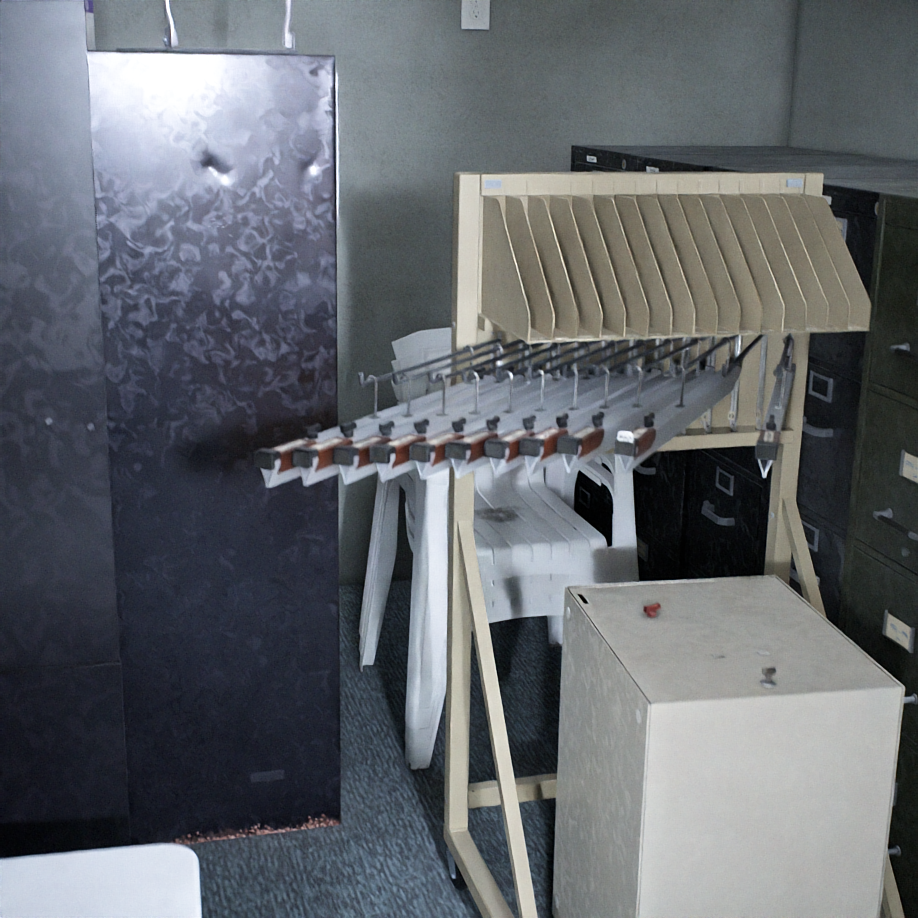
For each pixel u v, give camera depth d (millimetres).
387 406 4108
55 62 1583
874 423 2462
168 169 2441
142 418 2544
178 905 1349
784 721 1960
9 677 1756
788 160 3417
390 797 2987
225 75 2425
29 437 1685
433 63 3881
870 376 2466
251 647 2719
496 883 2676
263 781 2802
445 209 4000
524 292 2267
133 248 2461
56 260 1639
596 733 2178
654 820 1964
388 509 3482
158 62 2390
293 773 2815
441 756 3171
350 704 3424
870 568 2502
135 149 2417
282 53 2521
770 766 1976
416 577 3057
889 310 2398
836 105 3949
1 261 1623
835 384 2653
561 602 3140
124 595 2622
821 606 2555
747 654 2086
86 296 1659
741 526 3081
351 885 2661
